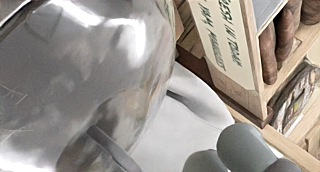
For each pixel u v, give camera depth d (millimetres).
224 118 1124
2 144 628
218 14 1013
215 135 1107
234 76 1251
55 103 644
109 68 683
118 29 676
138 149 1139
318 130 1504
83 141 705
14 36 599
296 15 1319
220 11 994
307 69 1842
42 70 617
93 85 672
